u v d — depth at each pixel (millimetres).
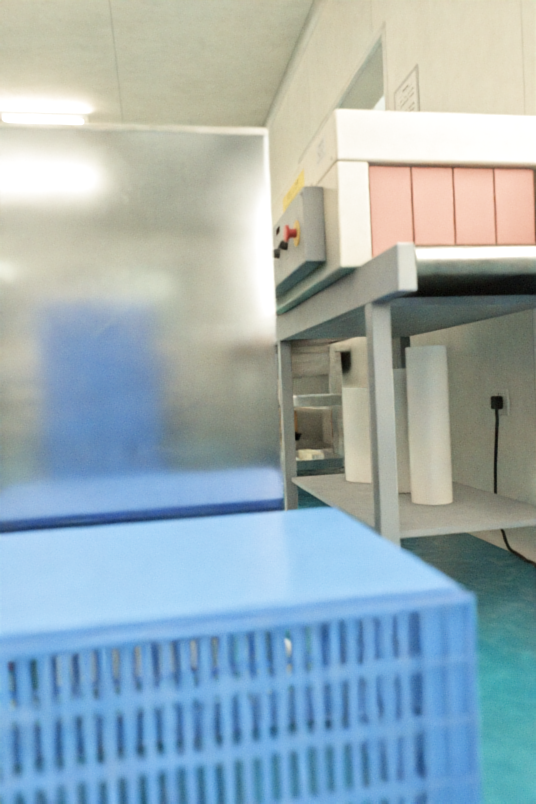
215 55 4116
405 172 1360
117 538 836
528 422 1829
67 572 684
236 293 1008
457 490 1759
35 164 950
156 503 990
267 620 545
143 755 910
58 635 521
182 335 994
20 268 948
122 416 979
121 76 4331
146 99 4685
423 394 1566
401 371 1748
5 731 507
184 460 997
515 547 1900
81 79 4346
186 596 585
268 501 1023
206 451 1003
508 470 1945
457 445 2266
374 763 565
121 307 976
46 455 959
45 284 955
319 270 1481
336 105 3455
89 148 964
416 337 2569
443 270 1140
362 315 1482
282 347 2154
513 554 1856
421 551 1935
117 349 976
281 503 1027
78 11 3579
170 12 3628
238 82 4491
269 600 564
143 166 979
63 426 963
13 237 946
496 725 946
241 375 1012
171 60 4152
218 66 4257
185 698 533
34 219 951
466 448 2201
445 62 2213
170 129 986
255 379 1016
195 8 3601
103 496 975
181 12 3633
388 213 1355
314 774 847
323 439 4069
